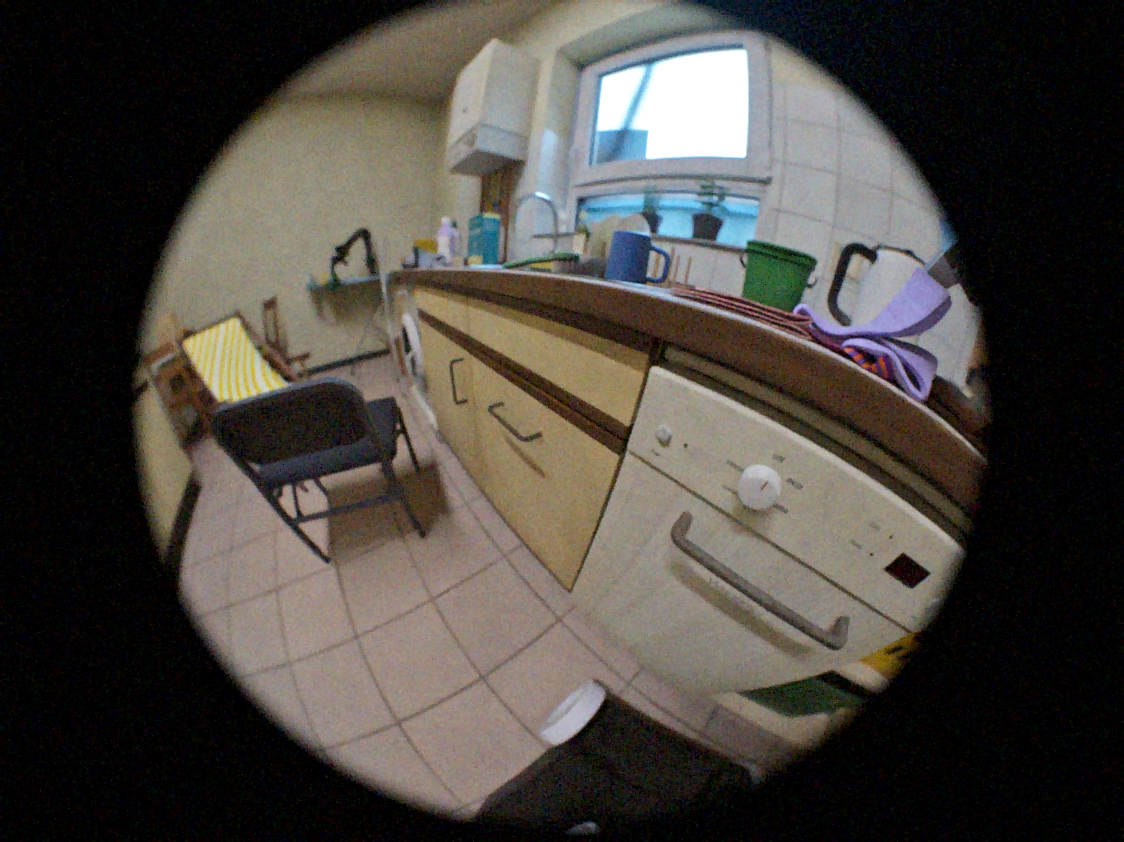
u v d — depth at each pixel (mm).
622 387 280
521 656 517
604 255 580
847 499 117
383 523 816
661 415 238
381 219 1634
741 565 207
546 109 702
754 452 176
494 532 885
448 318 627
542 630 595
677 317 188
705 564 195
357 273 1738
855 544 109
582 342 303
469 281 434
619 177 813
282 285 1263
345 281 1474
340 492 880
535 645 551
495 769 209
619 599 411
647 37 320
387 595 587
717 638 248
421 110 1187
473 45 575
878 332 113
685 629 295
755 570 194
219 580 286
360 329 2001
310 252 1326
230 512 539
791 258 329
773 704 225
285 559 532
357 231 1395
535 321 358
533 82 627
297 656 283
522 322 382
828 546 130
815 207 318
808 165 272
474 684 422
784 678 156
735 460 191
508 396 491
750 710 252
